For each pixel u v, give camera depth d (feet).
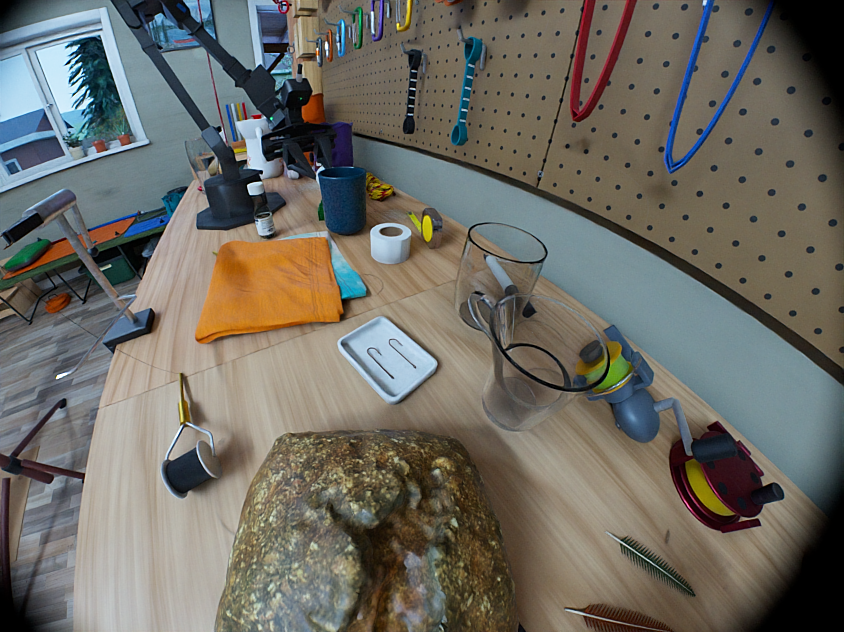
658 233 0.657
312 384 0.710
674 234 0.613
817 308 0.306
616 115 0.634
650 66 0.484
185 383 0.670
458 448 0.449
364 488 0.303
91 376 3.460
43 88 3.206
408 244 1.178
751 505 0.308
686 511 0.400
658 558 0.336
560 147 0.855
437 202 1.790
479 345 0.841
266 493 0.316
